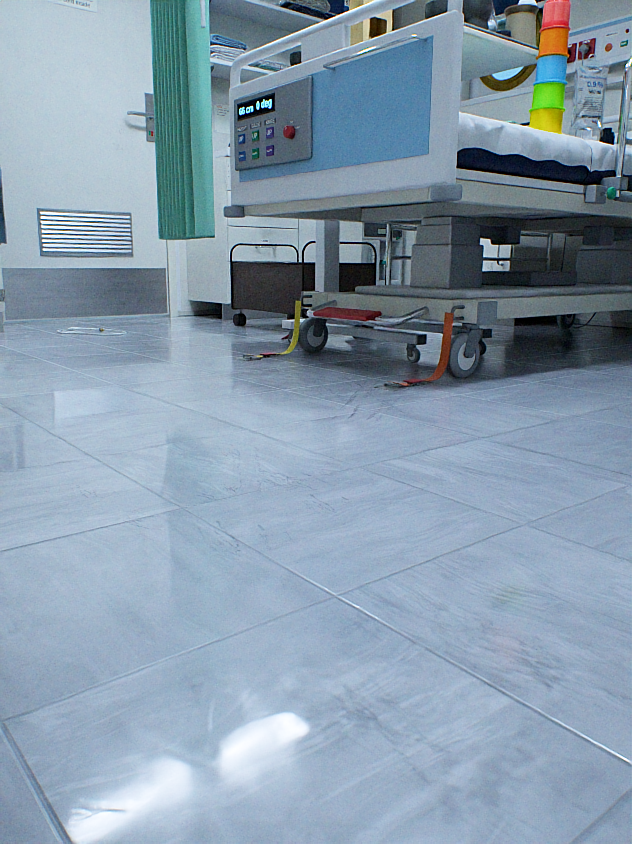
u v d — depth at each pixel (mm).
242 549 768
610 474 1052
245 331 3152
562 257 3696
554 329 3366
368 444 1214
